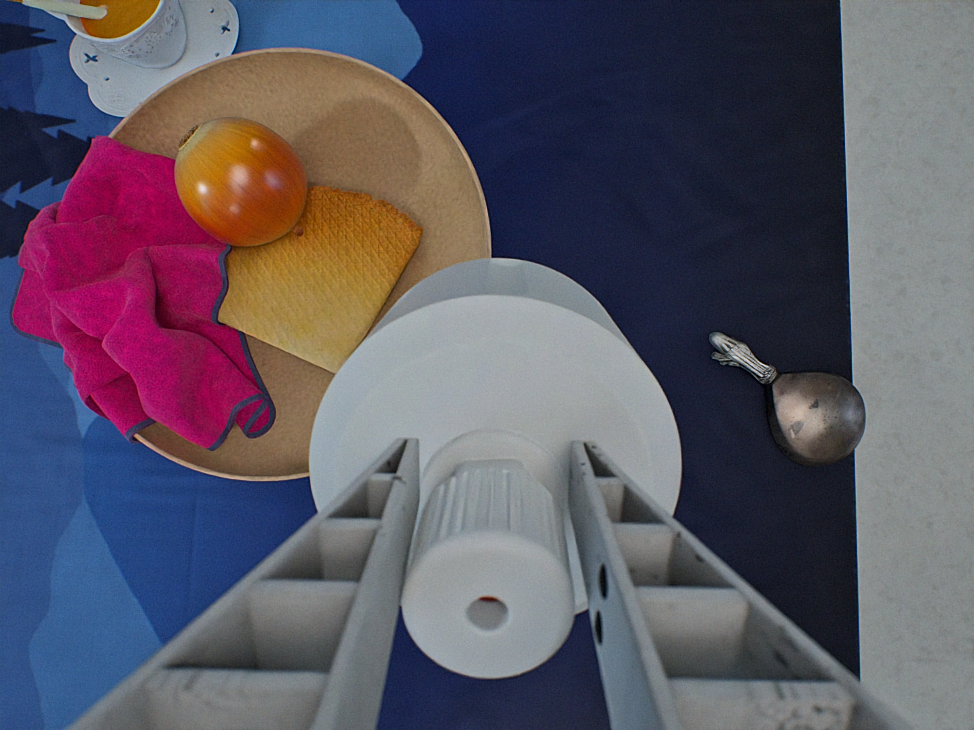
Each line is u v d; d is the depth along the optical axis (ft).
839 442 1.384
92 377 1.281
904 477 1.413
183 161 1.195
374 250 1.380
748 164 1.512
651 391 0.397
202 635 0.210
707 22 1.557
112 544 1.525
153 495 1.531
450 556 0.285
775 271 1.480
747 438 1.444
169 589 1.503
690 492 1.440
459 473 0.351
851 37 1.529
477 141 1.567
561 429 0.389
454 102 1.582
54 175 1.641
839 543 1.405
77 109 1.657
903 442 1.421
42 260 1.272
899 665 1.372
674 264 1.499
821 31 1.534
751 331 1.469
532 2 1.596
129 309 1.236
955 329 1.439
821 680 0.198
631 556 0.278
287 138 1.465
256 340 1.448
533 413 0.386
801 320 1.463
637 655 0.203
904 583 1.389
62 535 1.537
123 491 1.537
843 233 1.478
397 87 1.339
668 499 0.418
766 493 1.428
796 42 1.535
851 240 1.477
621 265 1.508
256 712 0.189
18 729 1.494
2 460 1.568
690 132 1.530
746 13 1.552
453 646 0.301
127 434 1.274
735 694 0.186
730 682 0.190
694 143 1.527
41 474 1.557
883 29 1.526
